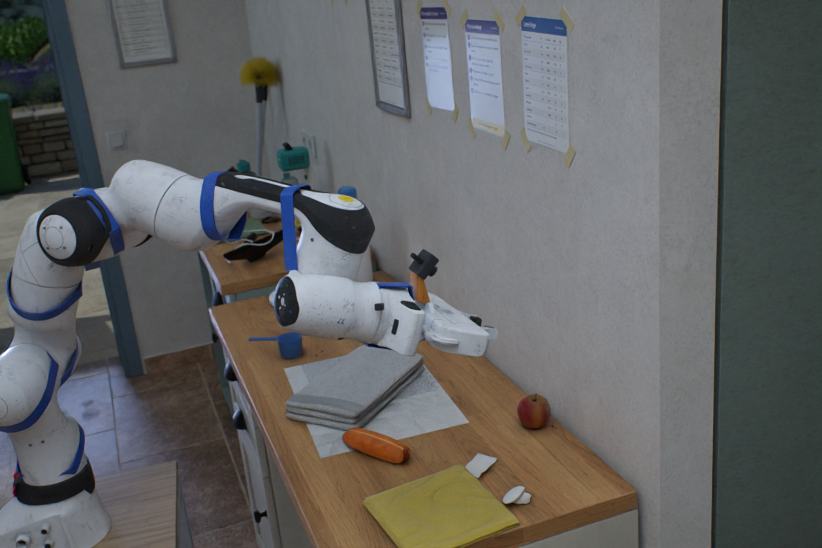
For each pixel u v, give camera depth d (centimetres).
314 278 120.0
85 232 132.4
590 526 144.3
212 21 385.0
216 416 372.0
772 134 129.7
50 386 150.9
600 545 146.2
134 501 174.8
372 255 266.7
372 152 252.6
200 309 419.8
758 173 130.8
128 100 382.5
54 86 1479.1
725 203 130.3
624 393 146.1
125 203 133.9
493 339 129.7
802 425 148.9
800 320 142.0
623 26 125.7
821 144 133.3
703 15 119.8
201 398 389.1
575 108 142.5
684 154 125.2
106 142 384.3
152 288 409.2
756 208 132.6
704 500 145.8
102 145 384.1
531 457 157.8
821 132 132.6
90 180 385.4
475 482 150.3
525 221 168.0
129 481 181.9
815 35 127.3
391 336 121.4
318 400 177.1
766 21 123.7
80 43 369.8
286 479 159.9
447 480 151.3
